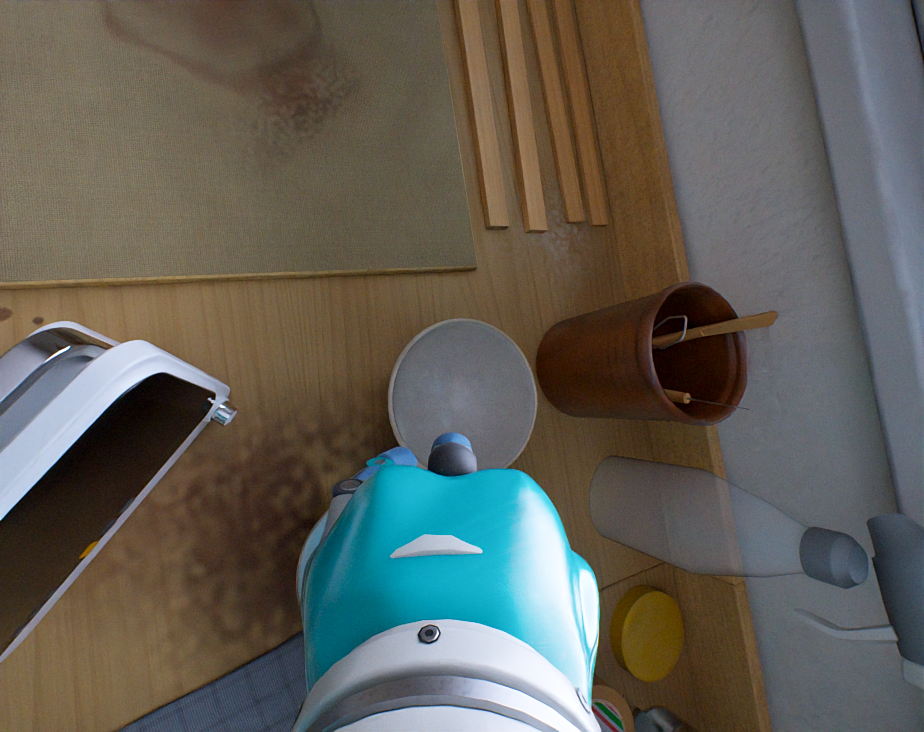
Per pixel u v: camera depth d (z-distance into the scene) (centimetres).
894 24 30.3
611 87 45.7
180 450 28.8
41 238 27.2
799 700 37.9
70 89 28.6
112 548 27.9
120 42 30.1
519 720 6.1
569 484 42.0
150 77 30.6
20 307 27.5
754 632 41.0
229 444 31.1
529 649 7.8
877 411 30.6
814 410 34.2
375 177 36.3
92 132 28.9
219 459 30.8
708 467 40.4
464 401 37.5
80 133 28.6
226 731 29.0
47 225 27.4
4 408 15.8
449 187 38.9
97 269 28.1
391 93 37.7
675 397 32.7
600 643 41.4
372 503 10.6
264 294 33.1
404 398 34.2
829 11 29.1
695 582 43.3
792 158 33.6
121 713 27.2
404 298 37.5
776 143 34.5
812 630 36.2
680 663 44.8
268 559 31.3
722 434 41.6
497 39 44.4
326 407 34.0
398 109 37.8
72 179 28.2
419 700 6.1
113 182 29.0
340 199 34.9
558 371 38.3
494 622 7.9
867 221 28.6
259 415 32.1
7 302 27.3
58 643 26.4
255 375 32.3
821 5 29.5
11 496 14.5
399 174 37.1
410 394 34.9
